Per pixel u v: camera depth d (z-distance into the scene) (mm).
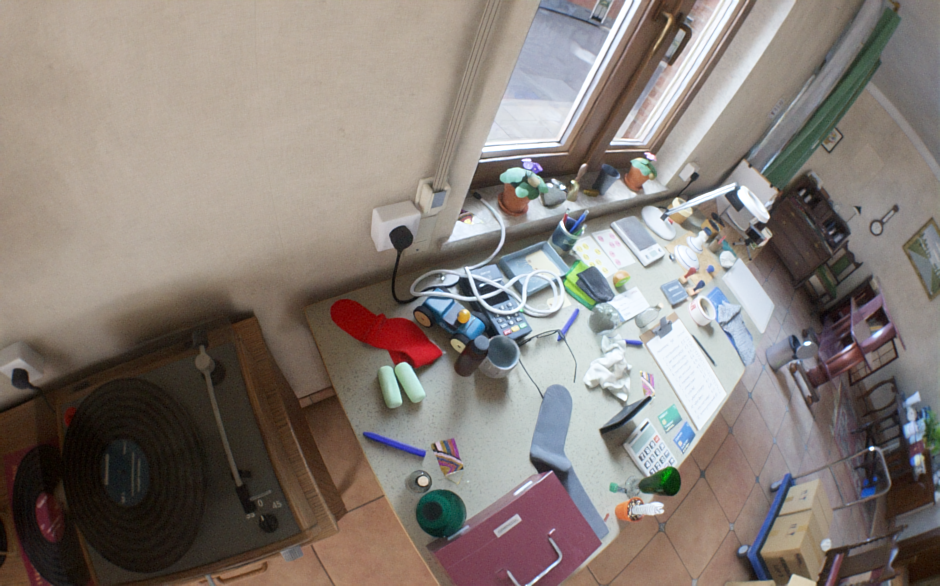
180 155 308
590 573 1112
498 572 426
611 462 674
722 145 1309
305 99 359
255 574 411
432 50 391
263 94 320
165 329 503
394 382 628
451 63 423
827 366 1901
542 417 692
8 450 212
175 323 511
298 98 352
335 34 309
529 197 827
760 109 1187
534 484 533
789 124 1407
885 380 2133
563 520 502
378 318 695
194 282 474
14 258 187
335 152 453
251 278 555
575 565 457
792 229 3048
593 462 665
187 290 476
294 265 598
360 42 334
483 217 873
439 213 713
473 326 716
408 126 485
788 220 3066
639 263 1084
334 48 323
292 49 296
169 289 447
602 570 1126
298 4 255
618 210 1267
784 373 2213
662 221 1239
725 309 1072
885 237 2135
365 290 751
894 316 1398
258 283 576
